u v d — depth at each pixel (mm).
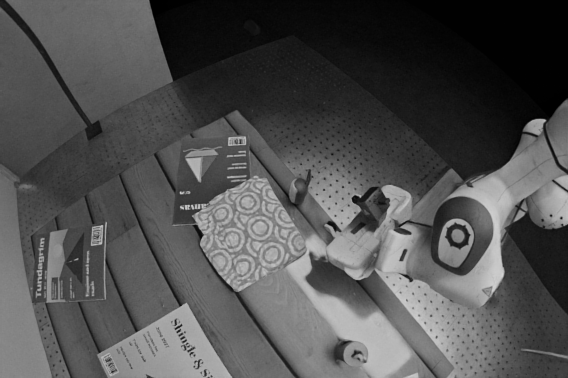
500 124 2152
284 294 566
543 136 235
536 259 1472
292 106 848
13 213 577
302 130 799
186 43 2421
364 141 793
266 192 652
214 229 604
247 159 727
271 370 486
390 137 808
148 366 461
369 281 588
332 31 2644
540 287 573
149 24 805
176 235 617
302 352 507
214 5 2893
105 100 921
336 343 519
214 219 616
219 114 816
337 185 712
